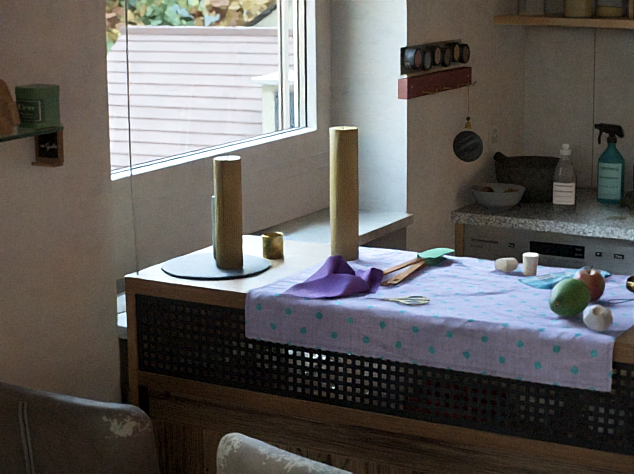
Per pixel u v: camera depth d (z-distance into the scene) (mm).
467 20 4271
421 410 2570
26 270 2594
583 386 2336
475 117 4398
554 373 2359
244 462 1941
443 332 2456
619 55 4558
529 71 4733
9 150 2518
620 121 4603
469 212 4286
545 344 2360
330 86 4061
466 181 4385
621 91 4580
